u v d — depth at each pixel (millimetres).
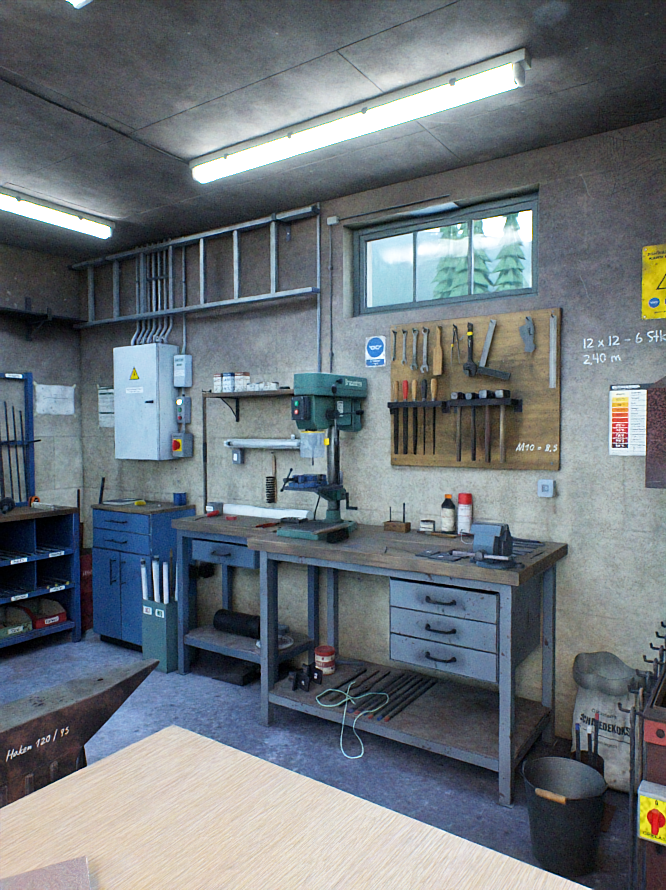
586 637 2770
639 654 2653
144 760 918
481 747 2430
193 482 4096
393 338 3234
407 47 2067
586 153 2710
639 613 2649
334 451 3153
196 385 4055
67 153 2851
